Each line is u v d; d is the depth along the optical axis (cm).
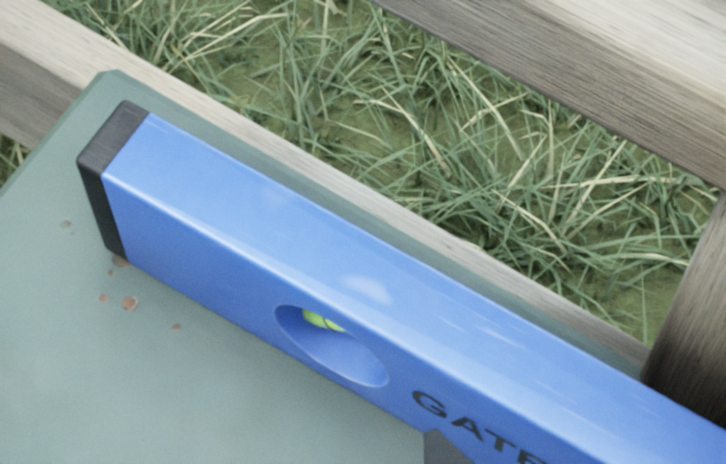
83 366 42.7
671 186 182.6
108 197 40.3
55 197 44.9
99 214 41.8
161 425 42.0
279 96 180.2
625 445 36.3
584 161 183.0
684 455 36.2
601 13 28.6
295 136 187.2
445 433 40.7
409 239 44.5
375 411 42.2
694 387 40.7
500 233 176.5
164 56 191.2
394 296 37.9
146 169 39.4
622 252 180.0
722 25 28.4
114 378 42.5
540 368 37.1
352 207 44.9
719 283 35.6
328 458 41.6
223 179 39.2
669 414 36.6
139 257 42.9
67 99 57.2
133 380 42.5
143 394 42.4
